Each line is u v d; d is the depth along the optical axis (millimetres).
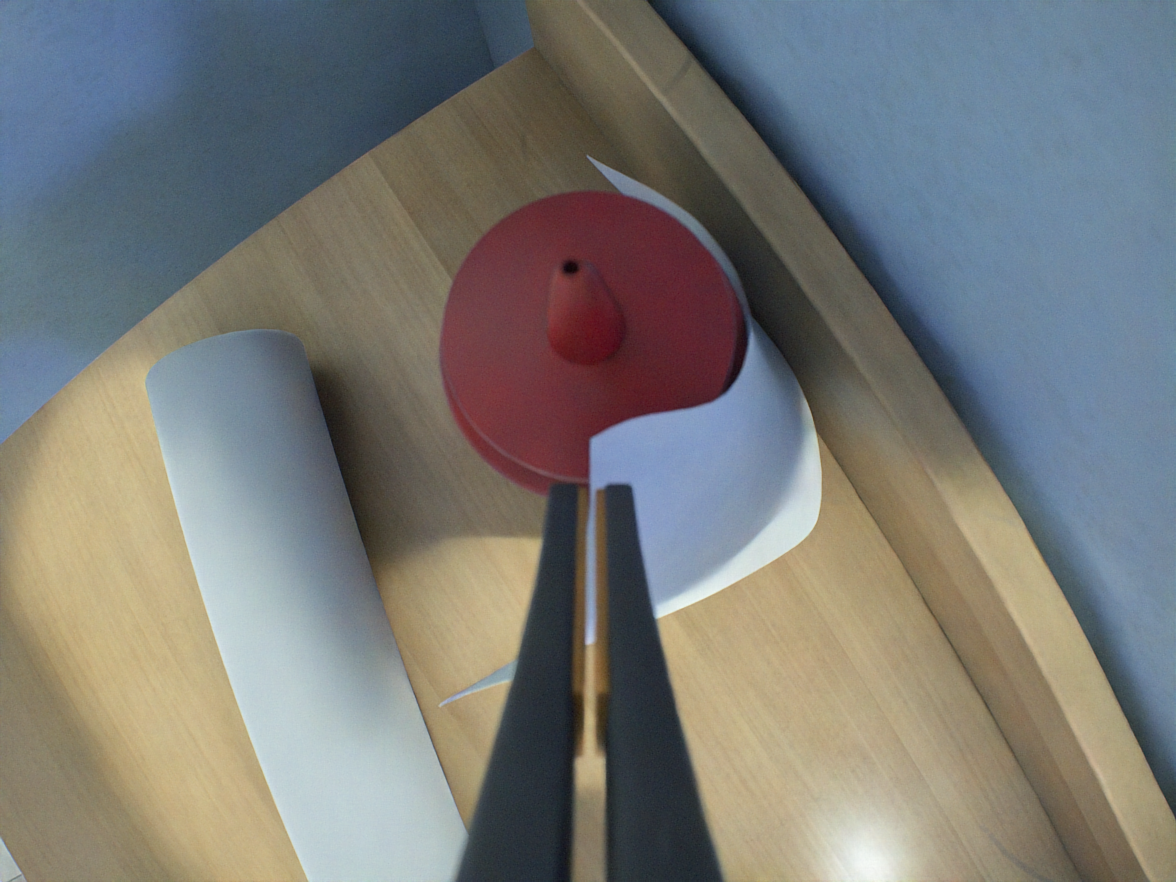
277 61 428
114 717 293
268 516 235
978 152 147
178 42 362
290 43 420
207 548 234
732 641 280
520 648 72
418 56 510
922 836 268
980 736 270
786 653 278
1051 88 115
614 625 74
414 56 507
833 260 209
